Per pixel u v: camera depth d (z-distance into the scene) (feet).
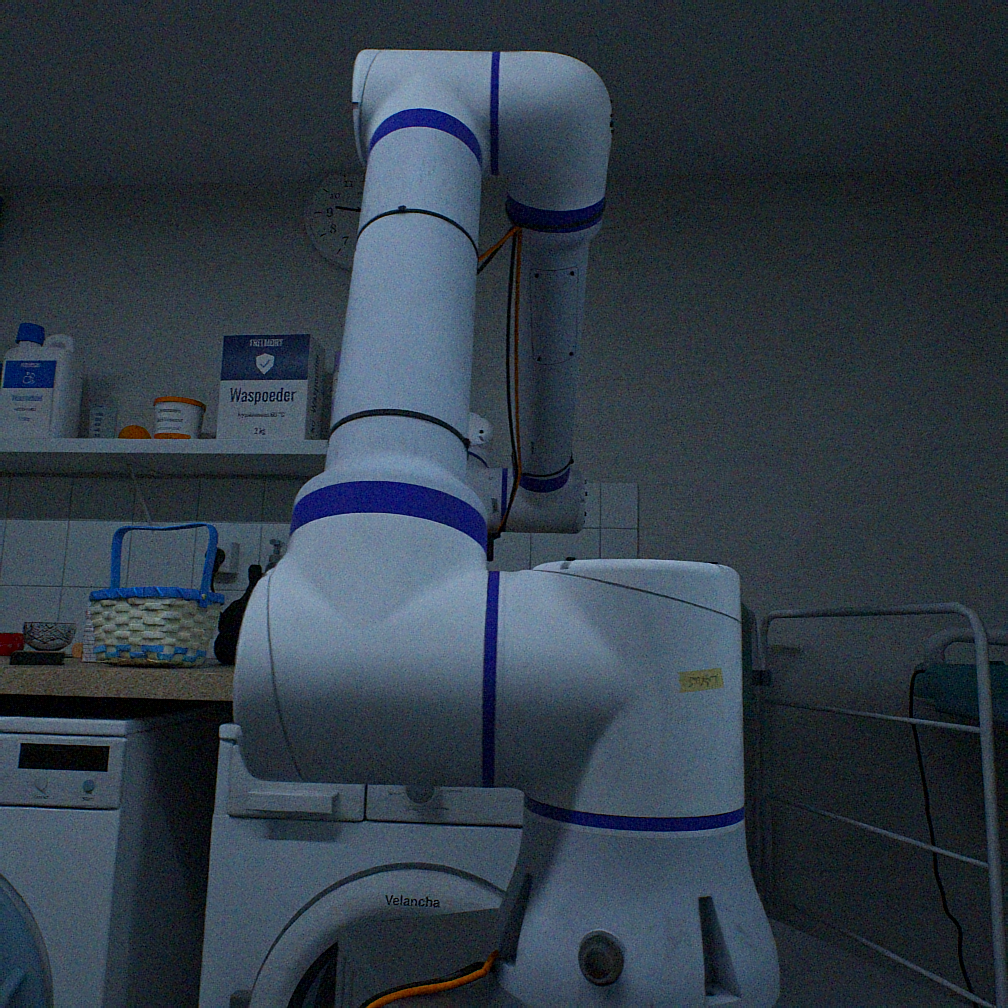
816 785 5.527
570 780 1.804
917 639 5.621
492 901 3.595
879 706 5.573
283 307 6.341
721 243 6.156
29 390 5.694
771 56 4.983
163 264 6.472
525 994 1.731
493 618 1.840
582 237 3.073
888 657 5.617
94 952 3.785
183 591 4.253
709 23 4.730
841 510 5.791
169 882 4.382
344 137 5.903
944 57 4.954
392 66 2.742
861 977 1.907
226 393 5.651
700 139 5.821
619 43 4.907
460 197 2.567
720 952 1.717
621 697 1.776
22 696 5.165
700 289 6.113
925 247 6.034
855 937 4.449
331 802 3.706
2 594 6.131
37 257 6.564
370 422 2.143
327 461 2.207
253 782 3.830
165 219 6.531
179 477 6.194
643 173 6.260
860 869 5.427
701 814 1.761
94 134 5.943
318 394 5.810
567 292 3.262
